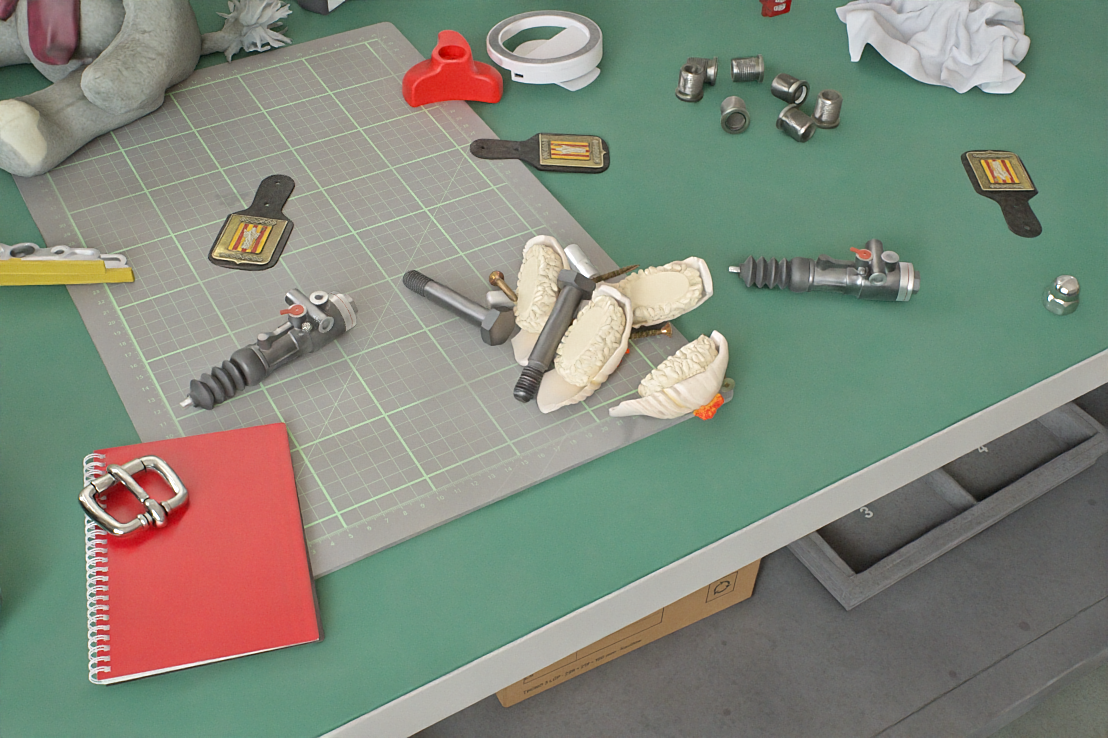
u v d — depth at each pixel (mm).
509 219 825
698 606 1367
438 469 676
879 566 1388
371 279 779
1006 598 1429
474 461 681
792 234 831
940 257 821
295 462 676
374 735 595
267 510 646
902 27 1004
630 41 988
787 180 871
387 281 778
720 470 688
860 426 715
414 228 814
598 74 950
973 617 1410
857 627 1394
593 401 715
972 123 929
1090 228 848
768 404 723
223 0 1005
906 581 1440
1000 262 820
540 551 645
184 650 587
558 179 862
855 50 979
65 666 589
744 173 875
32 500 655
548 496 670
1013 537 1490
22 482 663
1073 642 1393
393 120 896
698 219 838
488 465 680
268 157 860
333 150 869
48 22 836
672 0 1034
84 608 611
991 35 967
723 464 691
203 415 696
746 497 675
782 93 927
